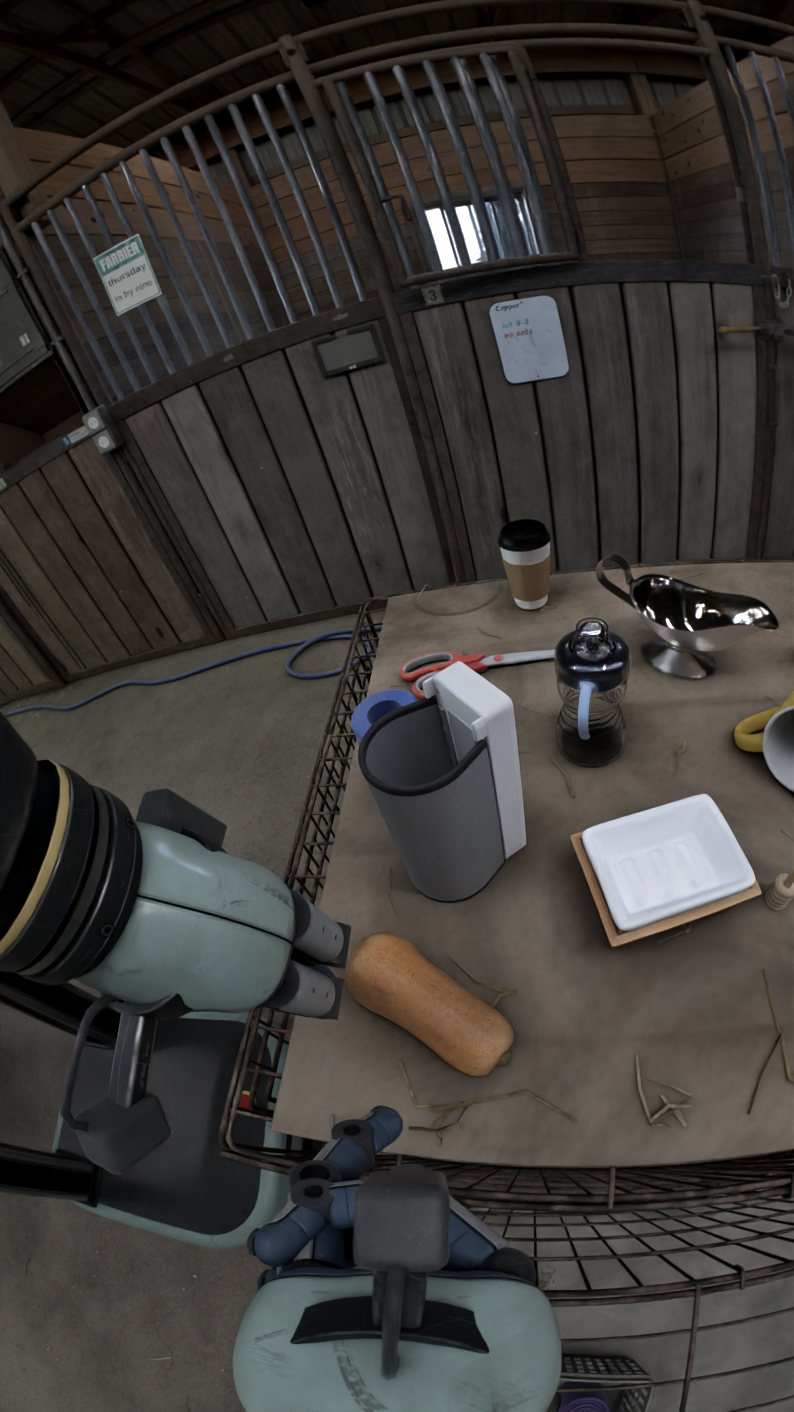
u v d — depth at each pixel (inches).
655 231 95.15
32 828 4.22
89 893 4.54
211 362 57.59
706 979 12.30
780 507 58.20
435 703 14.21
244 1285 31.24
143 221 63.92
